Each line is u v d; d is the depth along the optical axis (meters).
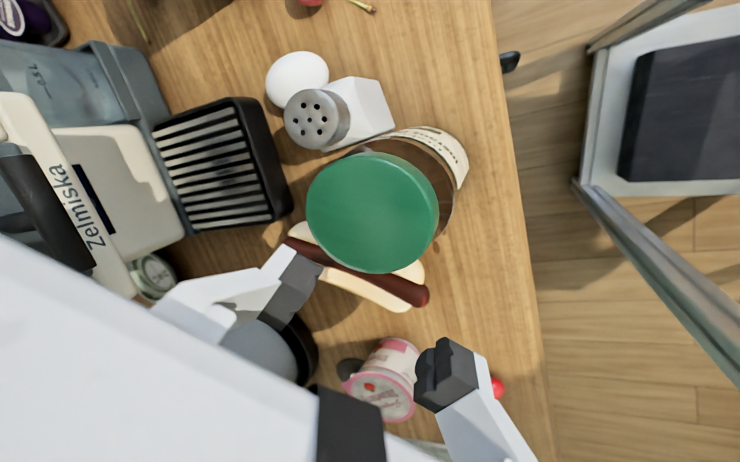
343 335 0.406
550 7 0.897
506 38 0.956
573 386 1.309
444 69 0.256
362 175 0.154
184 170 0.333
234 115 0.326
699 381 1.135
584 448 1.402
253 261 0.412
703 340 0.363
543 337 1.274
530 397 0.344
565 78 0.943
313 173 0.333
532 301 0.309
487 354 0.342
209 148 0.353
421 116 0.275
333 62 0.284
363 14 0.261
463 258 0.311
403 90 0.273
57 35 0.380
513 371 0.339
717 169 0.716
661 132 0.723
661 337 1.122
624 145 0.810
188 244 0.444
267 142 0.313
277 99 0.274
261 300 0.086
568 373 1.295
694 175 0.732
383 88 0.278
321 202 0.168
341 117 0.206
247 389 0.051
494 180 0.274
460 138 0.271
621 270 1.084
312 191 0.168
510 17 0.935
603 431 1.339
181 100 0.357
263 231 0.387
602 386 1.265
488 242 0.296
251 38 0.302
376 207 0.157
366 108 0.235
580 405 1.331
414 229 0.155
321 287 0.388
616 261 1.079
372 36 0.265
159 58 0.346
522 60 0.962
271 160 0.316
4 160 0.131
